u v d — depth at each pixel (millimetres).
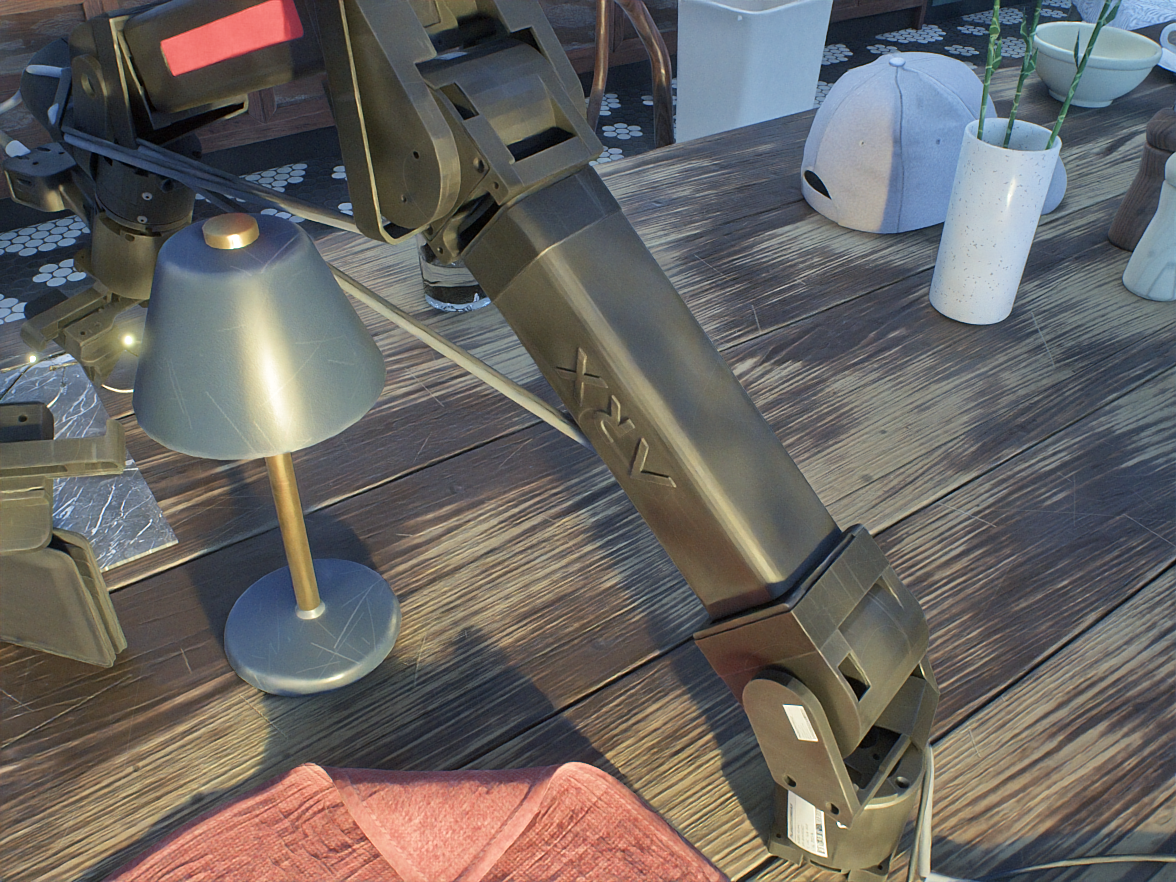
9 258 2495
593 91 1387
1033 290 903
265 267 414
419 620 582
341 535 636
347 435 715
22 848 465
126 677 545
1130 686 554
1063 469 703
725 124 2756
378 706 534
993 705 543
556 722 529
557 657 563
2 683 539
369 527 642
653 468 410
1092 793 501
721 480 400
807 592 396
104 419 719
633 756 514
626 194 1040
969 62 3890
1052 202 1027
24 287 2384
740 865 468
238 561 616
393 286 882
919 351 818
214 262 414
